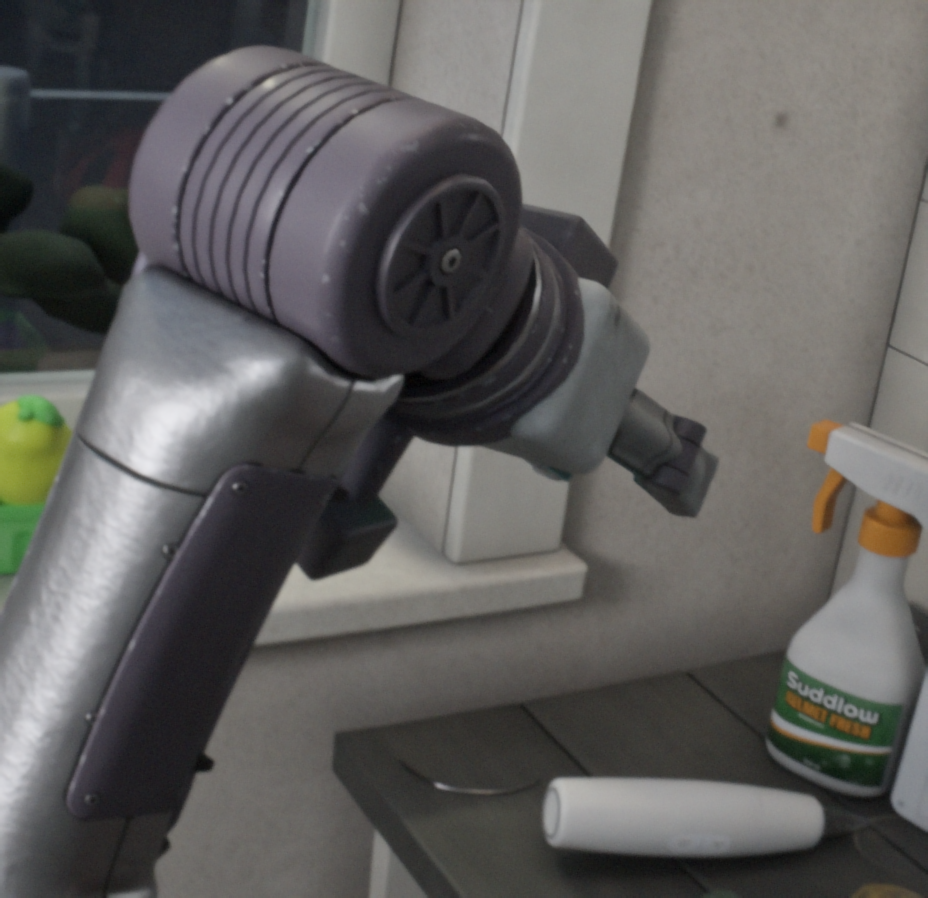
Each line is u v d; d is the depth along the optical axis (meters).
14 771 0.326
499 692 0.947
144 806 0.347
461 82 0.877
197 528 0.338
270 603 0.386
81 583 0.335
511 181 0.379
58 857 0.327
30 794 0.325
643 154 0.896
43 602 0.337
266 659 0.845
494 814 0.801
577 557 0.921
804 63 0.943
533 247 0.432
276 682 0.853
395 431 0.438
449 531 0.885
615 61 0.849
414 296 0.358
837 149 0.977
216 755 0.842
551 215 0.470
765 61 0.926
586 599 0.965
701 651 1.035
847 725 0.861
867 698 0.854
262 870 0.882
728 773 0.878
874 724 0.856
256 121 0.353
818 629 0.877
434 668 0.913
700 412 0.974
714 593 1.026
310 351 0.346
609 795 0.765
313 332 0.344
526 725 0.894
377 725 0.901
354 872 0.922
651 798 0.771
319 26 0.927
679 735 0.911
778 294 0.983
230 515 0.343
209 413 0.338
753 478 1.016
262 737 0.857
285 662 0.853
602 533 0.957
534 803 0.817
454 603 0.865
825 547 1.073
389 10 0.935
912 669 0.859
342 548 0.426
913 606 1.016
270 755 0.863
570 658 0.972
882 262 1.025
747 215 0.951
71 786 0.328
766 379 0.997
